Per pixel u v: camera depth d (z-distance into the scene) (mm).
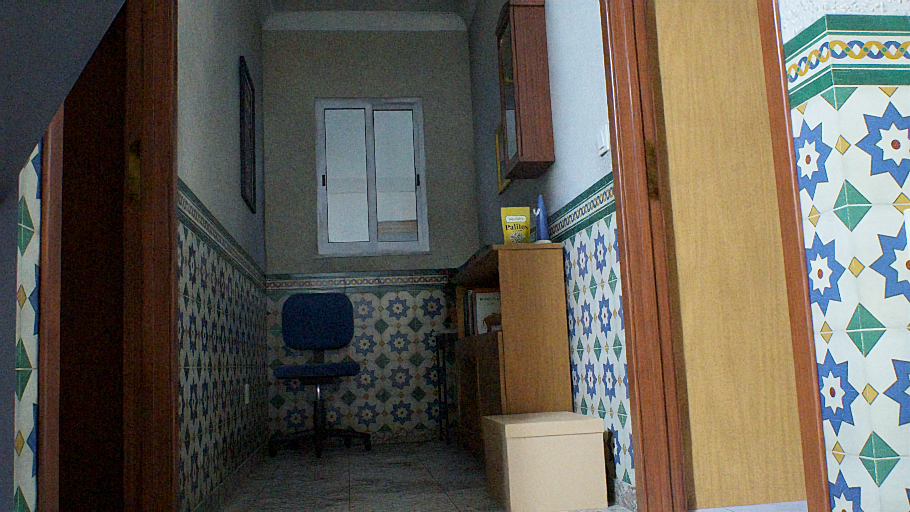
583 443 2437
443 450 4191
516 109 3118
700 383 2370
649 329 2291
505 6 3233
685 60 2503
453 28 5067
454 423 4749
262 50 4903
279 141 4842
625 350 2391
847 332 1323
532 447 2417
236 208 3490
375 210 4887
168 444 2033
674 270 2406
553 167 3138
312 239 4788
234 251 3386
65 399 2228
